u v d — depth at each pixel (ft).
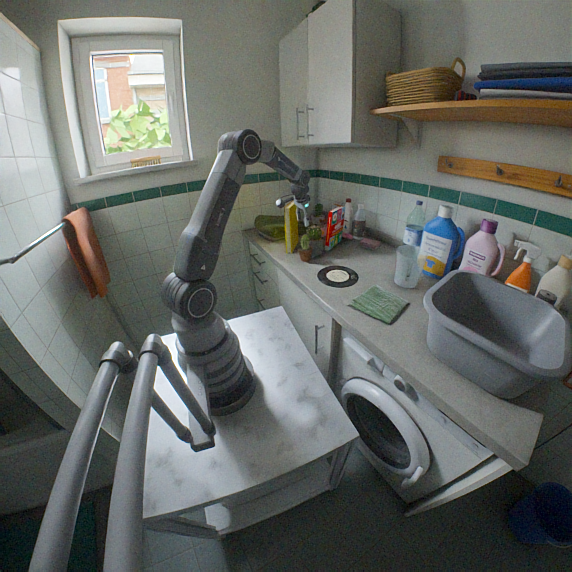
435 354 1.655
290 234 3.434
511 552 1.306
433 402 1.385
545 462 1.875
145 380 0.486
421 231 3.020
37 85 1.665
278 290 3.942
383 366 2.109
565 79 0.949
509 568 1.146
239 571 1.514
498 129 2.002
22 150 1.507
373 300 2.378
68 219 2.058
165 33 2.792
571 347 1.001
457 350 1.440
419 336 1.899
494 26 1.569
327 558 1.706
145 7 2.143
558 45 1.177
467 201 2.568
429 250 2.771
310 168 5.086
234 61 3.287
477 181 2.405
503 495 2.012
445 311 2.057
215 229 1.419
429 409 1.648
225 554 1.680
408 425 1.811
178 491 1.043
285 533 1.996
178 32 2.861
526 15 1.270
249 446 1.413
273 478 1.210
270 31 3.351
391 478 2.429
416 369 1.576
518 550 1.293
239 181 1.525
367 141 2.892
